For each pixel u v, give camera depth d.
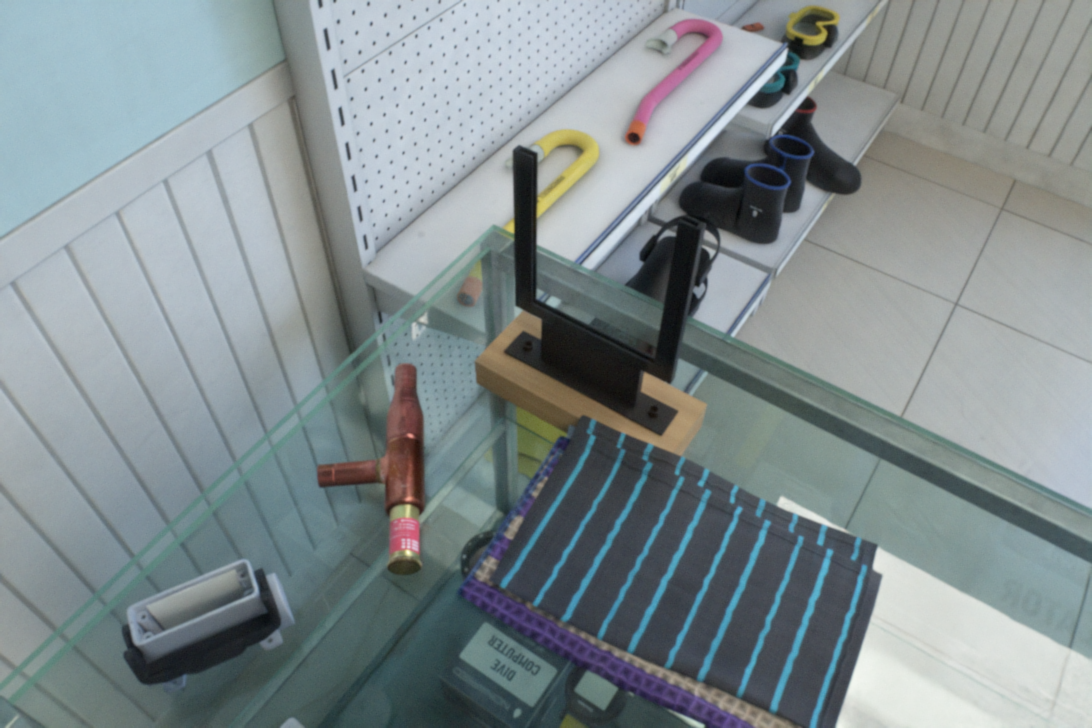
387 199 1.176
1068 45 2.154
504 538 0.627
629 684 0.560
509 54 1.270
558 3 1.320
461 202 1.278
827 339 2.044
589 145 1.333
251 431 1.236
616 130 1.401
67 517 1.001
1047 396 1.942
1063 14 2.114
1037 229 2.322
